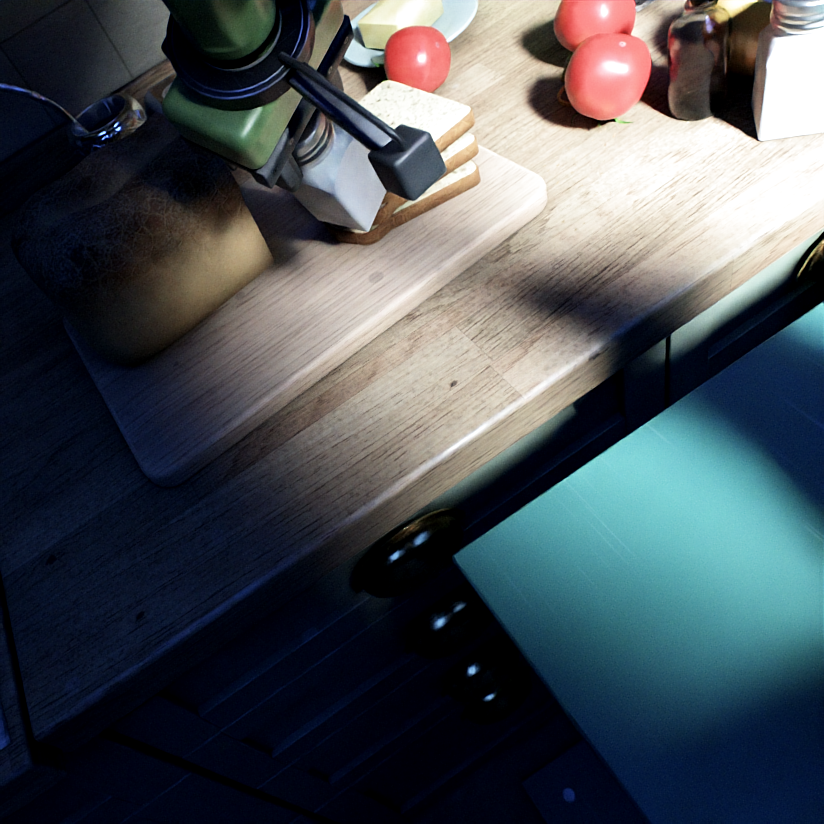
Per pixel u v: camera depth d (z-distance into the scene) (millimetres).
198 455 488
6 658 463
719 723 322
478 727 935
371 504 438
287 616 544
